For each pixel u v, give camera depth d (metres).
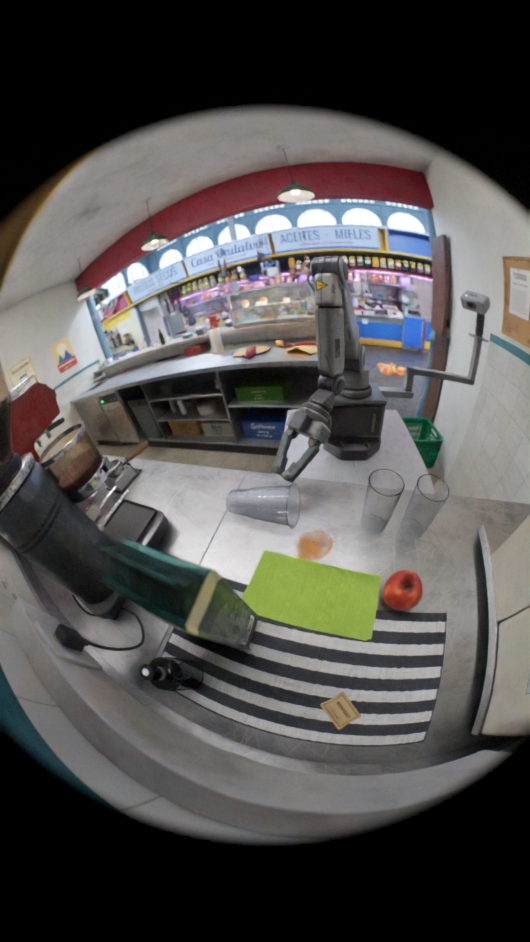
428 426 1.701
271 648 0.310
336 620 0.327
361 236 2.633
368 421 0.696
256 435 2.067
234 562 0.443
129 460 0.715
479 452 0.993
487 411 0.881
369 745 0.144
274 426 1.930
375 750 0.133
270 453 2.092
